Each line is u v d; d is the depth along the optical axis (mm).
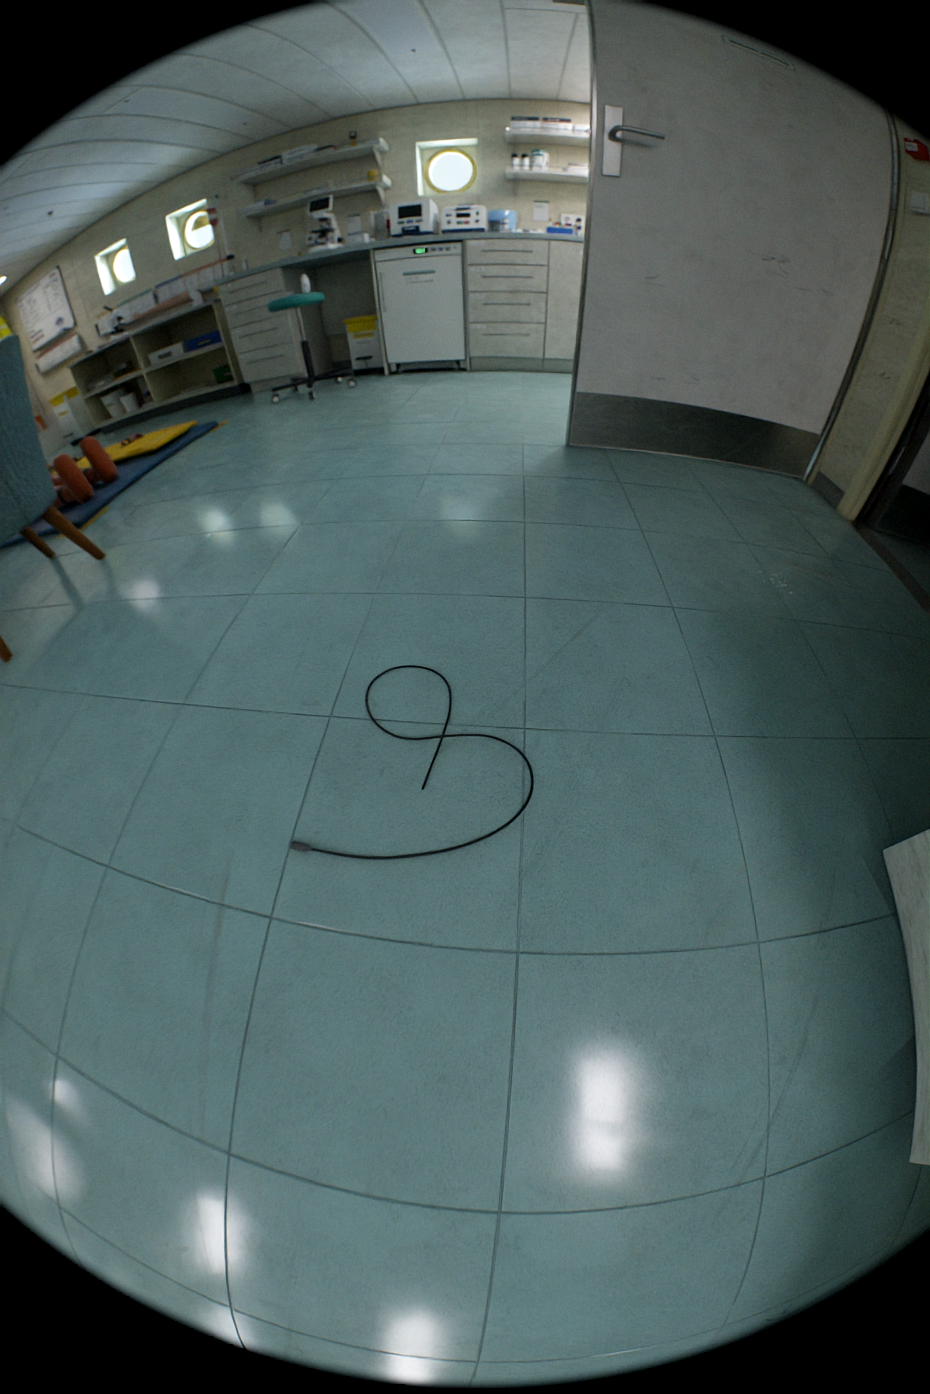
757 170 426
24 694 611
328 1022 330
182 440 1620
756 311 785
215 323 2233
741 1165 204
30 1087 189
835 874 397
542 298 1821
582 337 948
